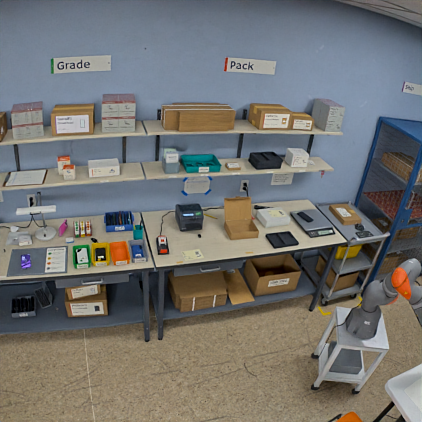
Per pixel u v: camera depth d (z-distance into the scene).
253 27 2.497
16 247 2.500
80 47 2.236
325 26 2.627
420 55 3.008
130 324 3.157
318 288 3.327
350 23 2.660
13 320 2.705
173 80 2.567
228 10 2.378
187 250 2.704
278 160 2.918
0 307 2.793
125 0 2.147
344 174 3.535
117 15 2.190
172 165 2.674
